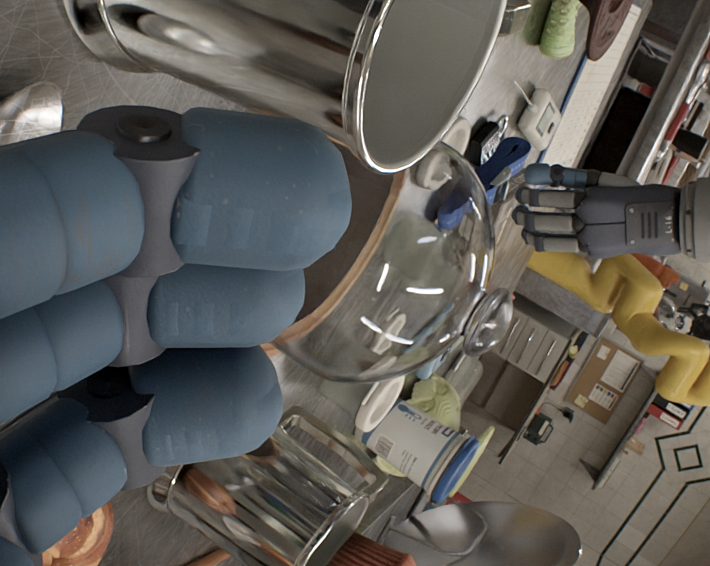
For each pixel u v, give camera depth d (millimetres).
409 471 812
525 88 724
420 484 812
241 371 80
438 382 984
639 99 2702
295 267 69
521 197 579
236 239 63
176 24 212
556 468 6060
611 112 2768
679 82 1877
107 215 55
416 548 1110
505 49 618
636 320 1714
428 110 255
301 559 426
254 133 63
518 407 6033
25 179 51
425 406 946
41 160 53
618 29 547
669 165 2338
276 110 218
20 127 243
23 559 63
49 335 64
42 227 51
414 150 244
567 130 966
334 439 540
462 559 1061
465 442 809
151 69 261
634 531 5793
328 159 65
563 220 544
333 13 183
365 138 246
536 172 550
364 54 180
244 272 74
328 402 706
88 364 69
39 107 242
